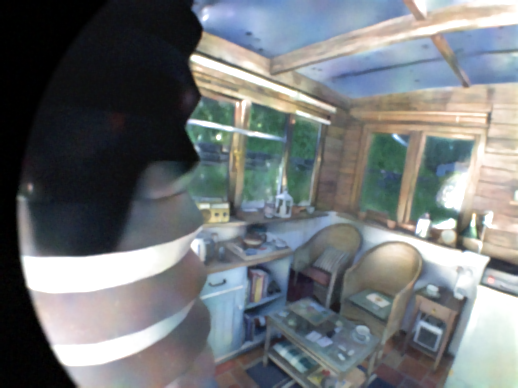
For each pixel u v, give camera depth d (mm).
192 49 61
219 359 1706
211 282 1533
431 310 1923
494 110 1864
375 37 1321
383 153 9347
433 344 1966
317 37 1529
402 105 2376
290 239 2576
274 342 2080
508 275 1487
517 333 1429
